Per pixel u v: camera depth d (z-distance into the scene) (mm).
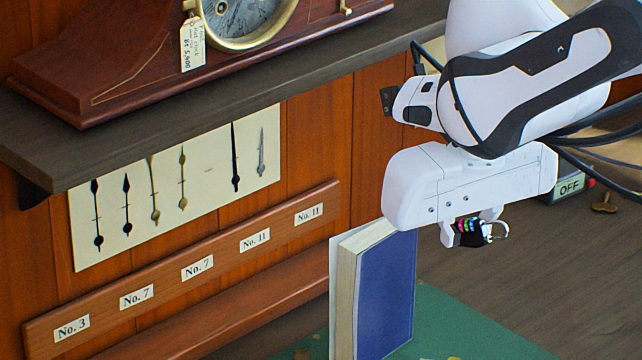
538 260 1971
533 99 1247
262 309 1822
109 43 1458
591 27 1185
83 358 1752
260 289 1883
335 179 1946
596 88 1346
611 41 1175
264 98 1502
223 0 1480
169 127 1427
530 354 1783
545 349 1797
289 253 1951
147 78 1445
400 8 1687
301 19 1569
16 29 1497
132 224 1718
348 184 1983
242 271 1896
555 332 1828
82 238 1670
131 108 1432
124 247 1724
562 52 1211
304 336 1816
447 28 1418
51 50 1476
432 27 1652
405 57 1966
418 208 1483
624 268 1956
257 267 1915
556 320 1851
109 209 1683
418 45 1592
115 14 1474
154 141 1415
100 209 1673
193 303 1854
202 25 1438
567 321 1849
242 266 1893
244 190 1834
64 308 1681
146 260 1763
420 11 1680
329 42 1603
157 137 1416
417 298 1885
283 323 1839
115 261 1728
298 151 1884
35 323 1656
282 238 1905
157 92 1451
